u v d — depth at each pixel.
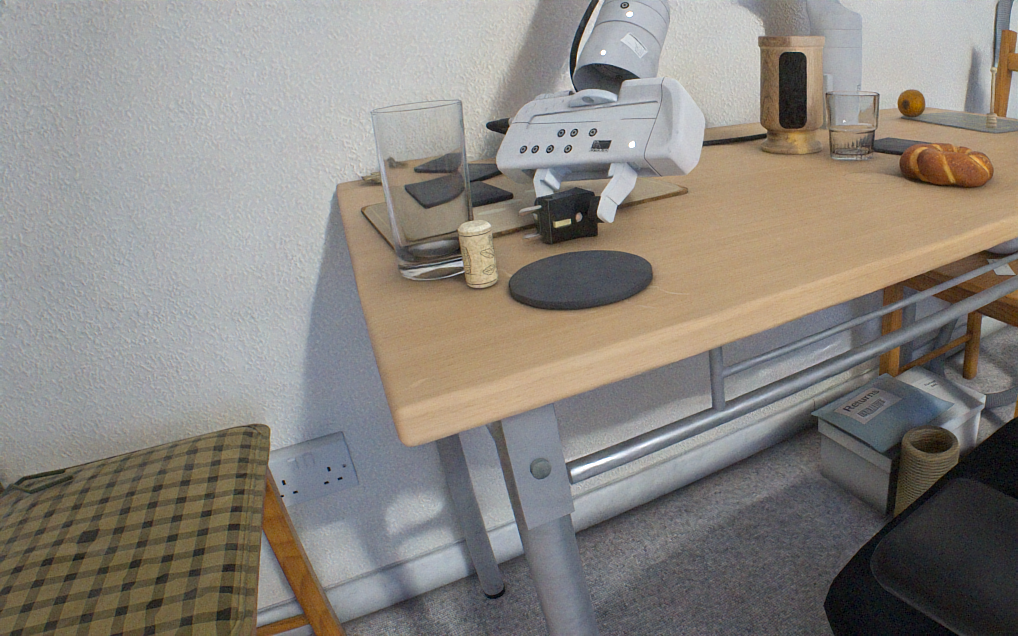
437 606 0.949
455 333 0.351
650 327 0.364
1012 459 0.667
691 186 0.700
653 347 0.357
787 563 1.100
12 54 0.485
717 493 1.292
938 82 1.557
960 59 1.594
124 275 0.620
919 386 1.417
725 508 1.247
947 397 1.368
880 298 1.604
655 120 0.513
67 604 0.354
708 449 1.334
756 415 1.422
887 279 0.476
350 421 0.861
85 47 0.540
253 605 0.428
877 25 1.378
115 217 0.602
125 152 0.597
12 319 0.531
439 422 0.284
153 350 0.658
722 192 0.672
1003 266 1.291
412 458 0.938
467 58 0.867
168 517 0.483
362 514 0.895
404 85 0.818
